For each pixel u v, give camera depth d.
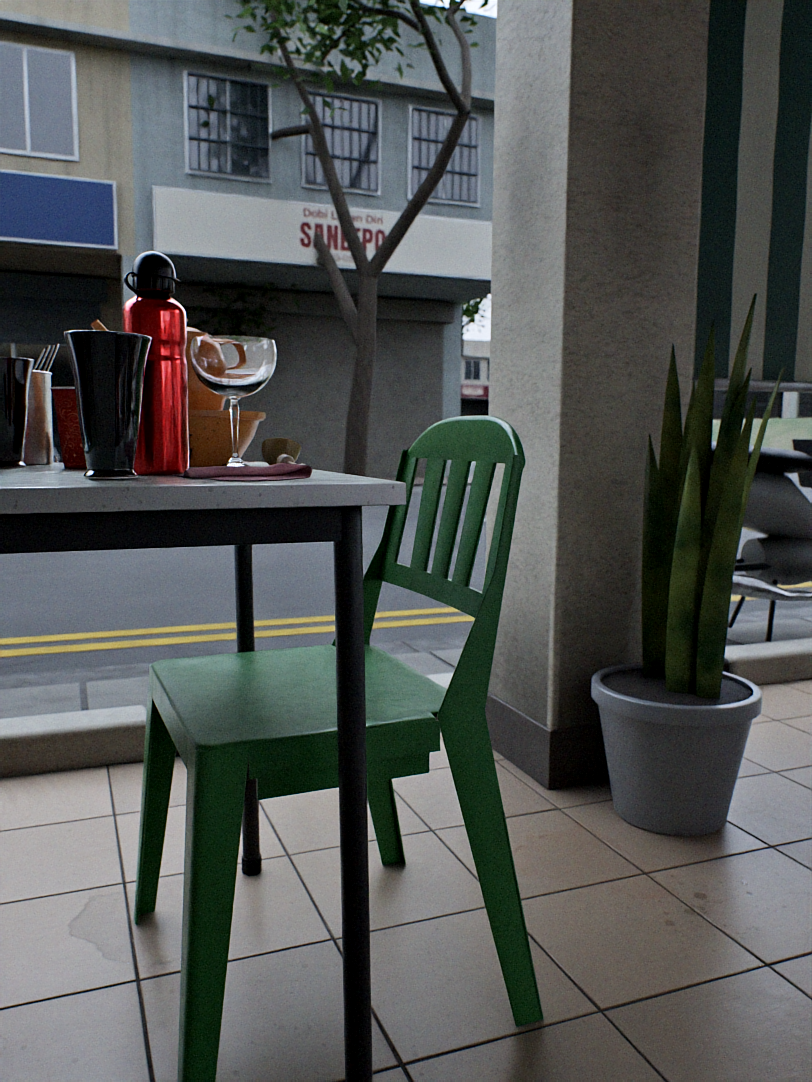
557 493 1.915
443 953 1.354
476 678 1.141
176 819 1.817
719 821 1.776
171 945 1.369
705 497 1.720
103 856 1.655
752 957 1.350
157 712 1.405
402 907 1.486
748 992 1.265
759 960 1.346
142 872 1.445
